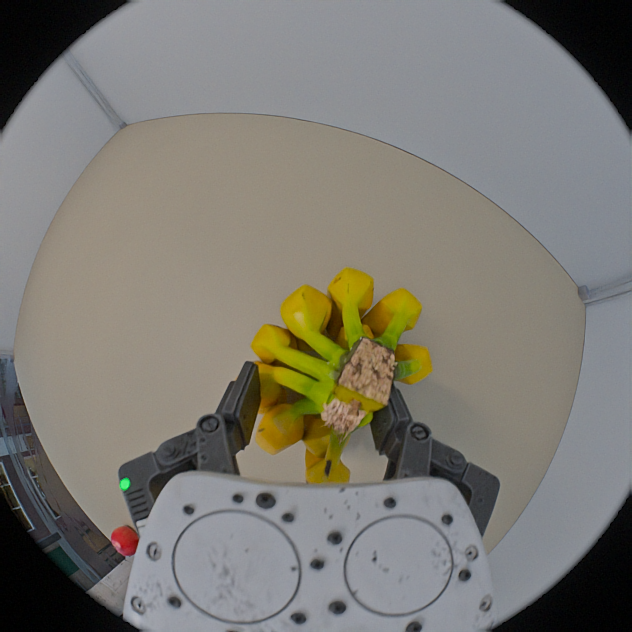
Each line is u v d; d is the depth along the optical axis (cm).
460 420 23.0
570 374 22.2
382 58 15.4
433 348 25.1
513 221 28.6
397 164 30.9
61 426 22.9
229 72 23.9
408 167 30.8
